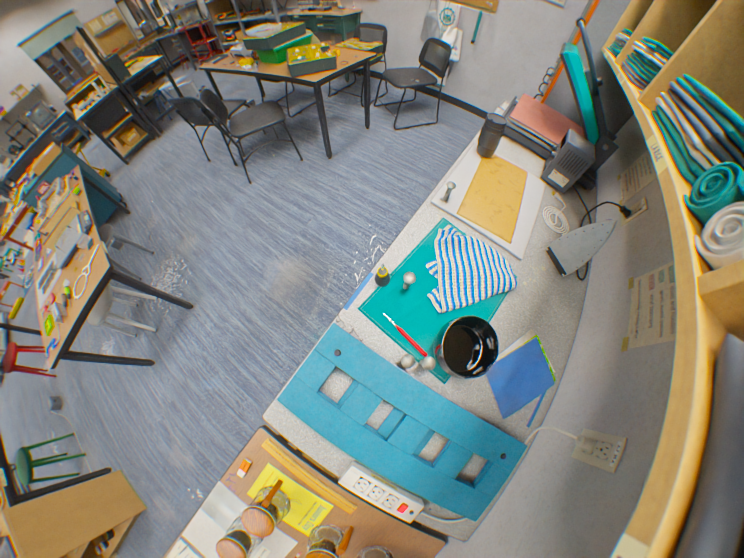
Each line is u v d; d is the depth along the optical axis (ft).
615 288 1.552
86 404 3.300
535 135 2.500
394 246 2.113
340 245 5.051
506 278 1.891
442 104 7.309
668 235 1.081
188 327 4.311
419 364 1.732
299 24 3.711
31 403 2.869
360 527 1.382
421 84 5.305
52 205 2.741
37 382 3.179
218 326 4.356
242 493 1.441
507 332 1.840
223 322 4.391
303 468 1.576
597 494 0.694
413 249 2.099
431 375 1.723
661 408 0.662
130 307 4.396
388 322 1.865
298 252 4.984
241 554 0.942
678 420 0.191
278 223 5.253
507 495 1.278
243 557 0.933
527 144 2.666
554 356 1.750
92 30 4.850
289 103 7.290
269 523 1.085
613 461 0.742
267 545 1.241
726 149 0.268
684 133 0.401
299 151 6.173
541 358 1.735
